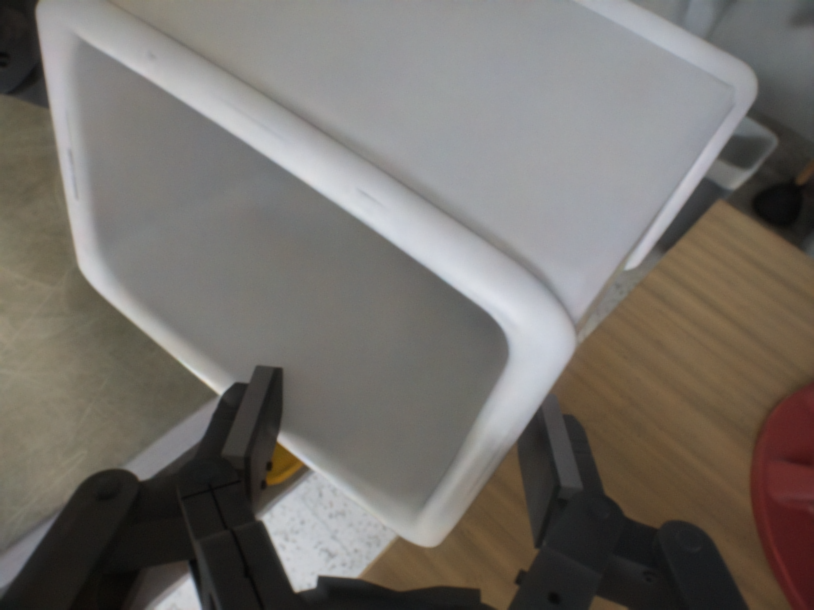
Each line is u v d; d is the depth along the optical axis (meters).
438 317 0.224
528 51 0.183
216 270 0.212
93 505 0.124
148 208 0.201
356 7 0.174
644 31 0.224
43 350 0.412
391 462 0.179
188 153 0.202
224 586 0.107
